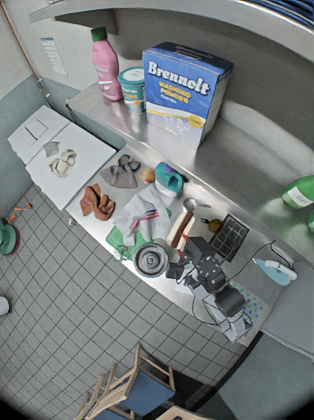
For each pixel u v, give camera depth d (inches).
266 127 16.85
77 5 6.78
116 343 52.58
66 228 71.09
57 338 51.58
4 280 59.85
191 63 10.62
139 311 58.24
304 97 10.93
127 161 42.13
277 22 3.38
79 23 12.60
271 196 16.30
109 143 55.10
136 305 59.20
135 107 19.73
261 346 43.83
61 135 49.07
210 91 11.53
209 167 17.63
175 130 18.33
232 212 36.39
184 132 17.64
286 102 12.77
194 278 16.82
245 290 30.77
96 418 25.32
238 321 13.87
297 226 14.92
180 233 22.61
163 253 29.59
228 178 17.13
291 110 12.99
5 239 60.89
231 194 16.44
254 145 18.90
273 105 14.13
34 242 68.20
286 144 16.43
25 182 74.83
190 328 55.10
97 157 45.13
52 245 67.97
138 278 63.41
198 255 16.98
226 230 35.92
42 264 64.44
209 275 13.44
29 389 36.40
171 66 11.59
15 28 25.29
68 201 40.40
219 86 11.60
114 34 17.32
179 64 11.02
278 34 3.76
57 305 57.75
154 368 48.08
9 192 68.01
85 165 44.24
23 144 48.76
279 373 26.97
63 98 48.38
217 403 32.94
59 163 42.03
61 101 51.73
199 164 17.77
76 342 51.66
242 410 23.34
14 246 64.20
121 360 49.43
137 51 18.87
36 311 55.70
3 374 36.98
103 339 53.06
